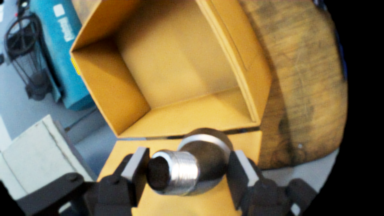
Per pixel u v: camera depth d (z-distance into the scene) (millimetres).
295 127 217
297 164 233
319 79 162
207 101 269
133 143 293
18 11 1025
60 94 1194
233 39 137
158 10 275
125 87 378
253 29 203
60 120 1594
